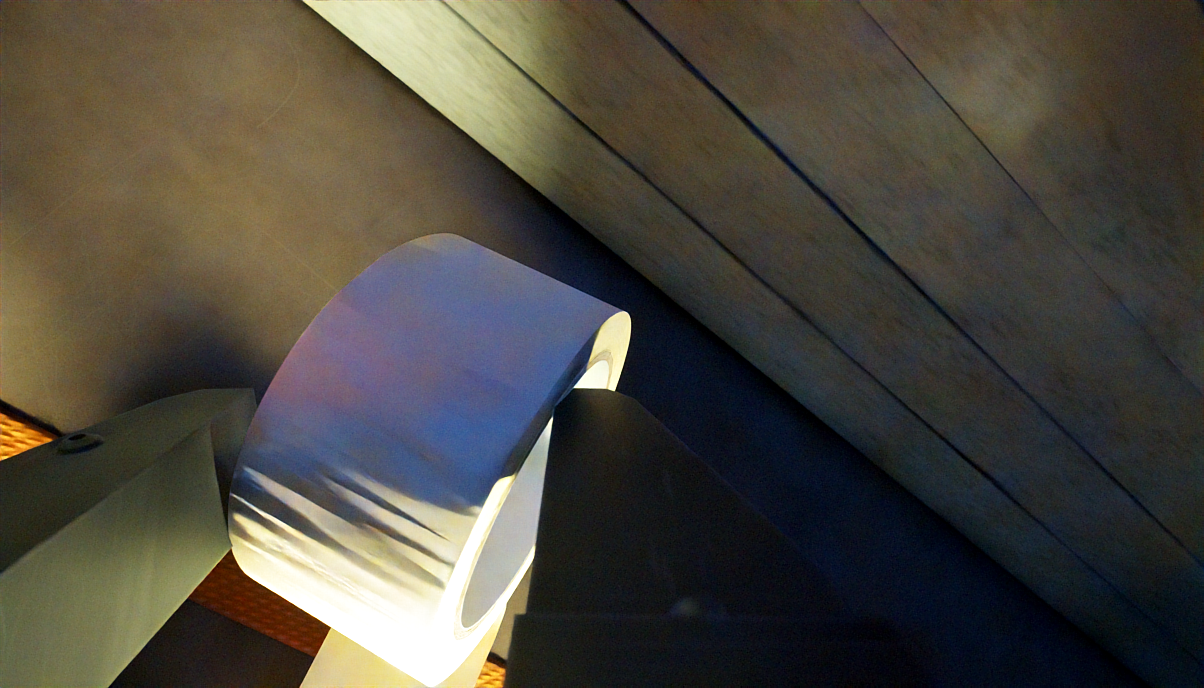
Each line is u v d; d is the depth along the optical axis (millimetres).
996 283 328
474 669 171
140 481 93
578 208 421
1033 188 269
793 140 309
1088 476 426
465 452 103
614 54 312
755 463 474
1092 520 466
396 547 103
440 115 406
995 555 575
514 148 399
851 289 376
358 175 371
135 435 105
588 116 352
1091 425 384
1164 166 241
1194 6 199
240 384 317
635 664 51
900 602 519
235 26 355
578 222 433
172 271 313
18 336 279
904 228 324
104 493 87
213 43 347
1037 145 254
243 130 345
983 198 292
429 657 113
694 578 71
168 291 311
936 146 281
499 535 171
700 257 410
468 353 110
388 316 112
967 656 545
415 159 391
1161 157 238
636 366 439
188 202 324
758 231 369
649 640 53
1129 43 214
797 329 428
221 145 337
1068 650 621
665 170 361
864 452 524
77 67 312
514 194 421
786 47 273
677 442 103
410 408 105
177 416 112
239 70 350
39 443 274
